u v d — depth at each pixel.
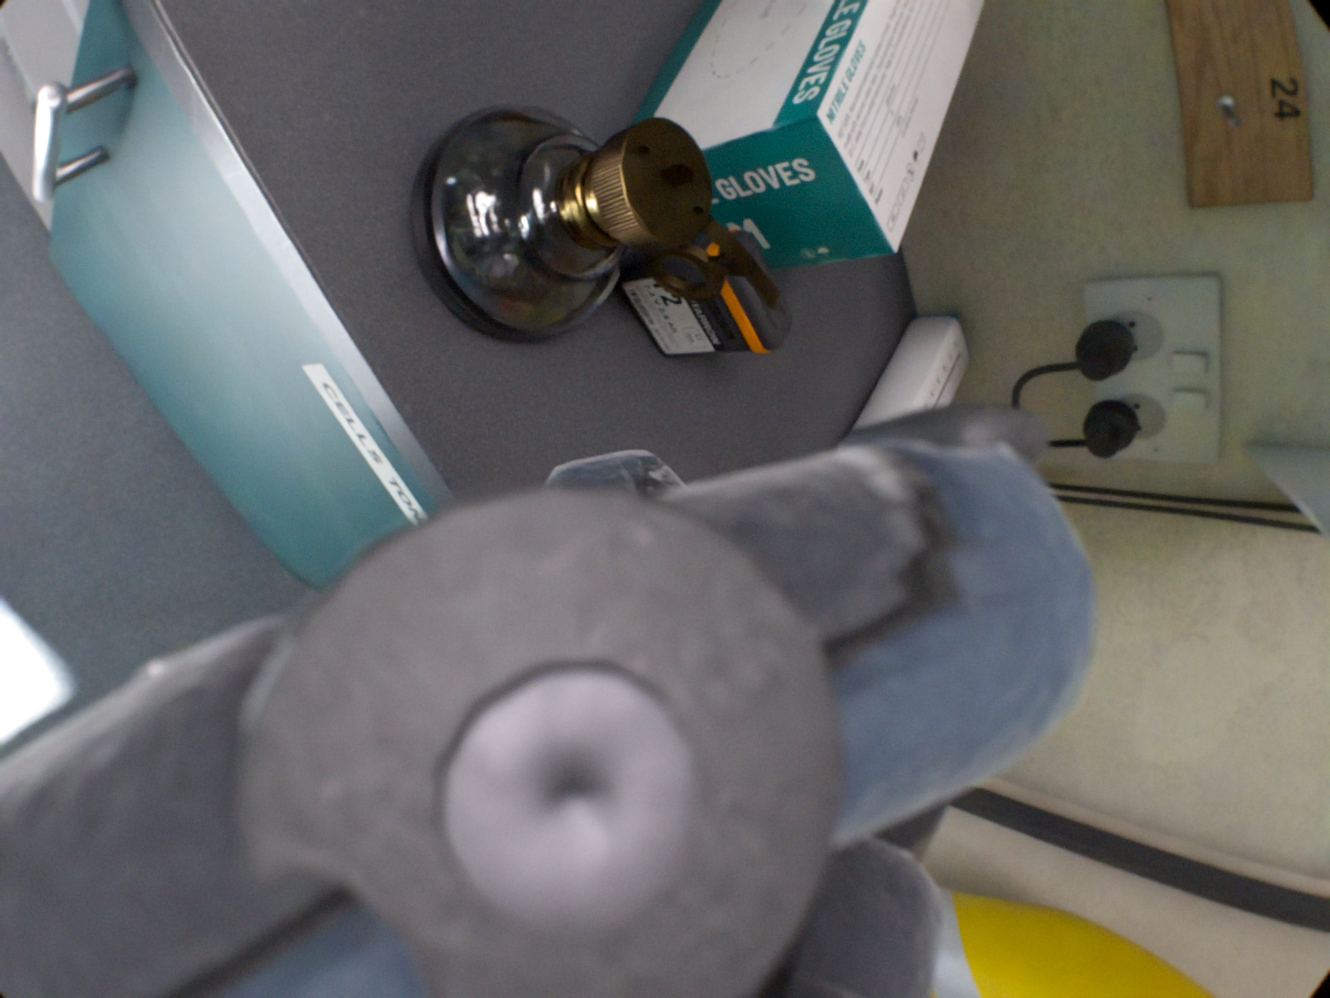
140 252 0.432
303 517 0.630
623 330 0.347
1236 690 0.583
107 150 0.349
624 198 0.214
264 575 1.061
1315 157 0.328
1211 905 0.682
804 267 0.448
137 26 0.208
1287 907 0.615
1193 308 0.419
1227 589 0.532
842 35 0.251
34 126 0.707
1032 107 0.416
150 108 0.274
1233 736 0.615
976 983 0.573
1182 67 0.339
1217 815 0.690
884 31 0.261
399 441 0.294
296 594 1.099
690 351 0.350
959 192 0.482
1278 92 0.313
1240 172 0.352
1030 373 0.480
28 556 0.835
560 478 0.071
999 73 0.415
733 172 0.278
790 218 0.289
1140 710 0.676
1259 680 0.560
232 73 0.214
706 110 0.288
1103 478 0.549
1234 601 0.534
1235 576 0.521
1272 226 0.367
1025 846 0.831
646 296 0.333
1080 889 0.763
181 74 0.210
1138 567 0.578
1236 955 0.628
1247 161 0.346
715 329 0.326
